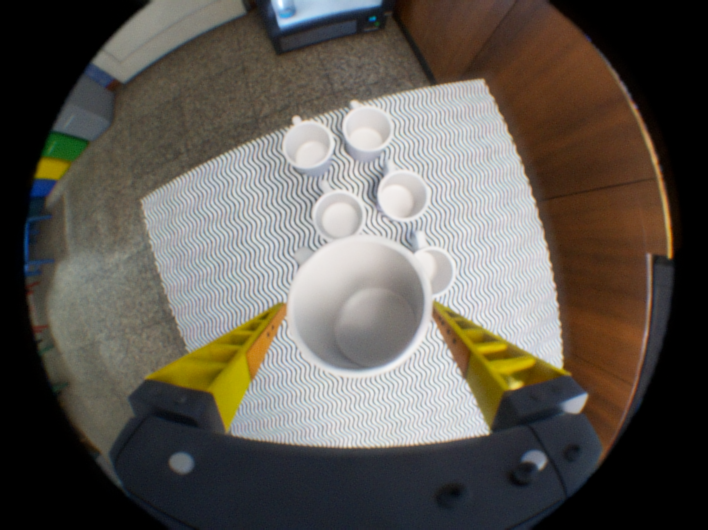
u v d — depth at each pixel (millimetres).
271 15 811
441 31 848
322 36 1114
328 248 166
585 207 563
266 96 1205
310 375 522
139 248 1238
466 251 512
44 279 1240
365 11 934
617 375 479
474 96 495
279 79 1201
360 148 416
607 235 500
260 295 514
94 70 783
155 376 73
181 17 919
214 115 1207
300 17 950
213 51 1182
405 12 1006
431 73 1135
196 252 508
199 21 1037
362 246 170
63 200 1212
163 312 1257
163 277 510
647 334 364
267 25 867
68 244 1230
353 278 206
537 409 56
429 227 509
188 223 505
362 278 210
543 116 594
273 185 503
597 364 594
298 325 155
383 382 524
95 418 1304
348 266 190
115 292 1250
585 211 567
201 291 512
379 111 415
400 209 500
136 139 1205
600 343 580
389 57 1198
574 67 373
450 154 502
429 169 504
